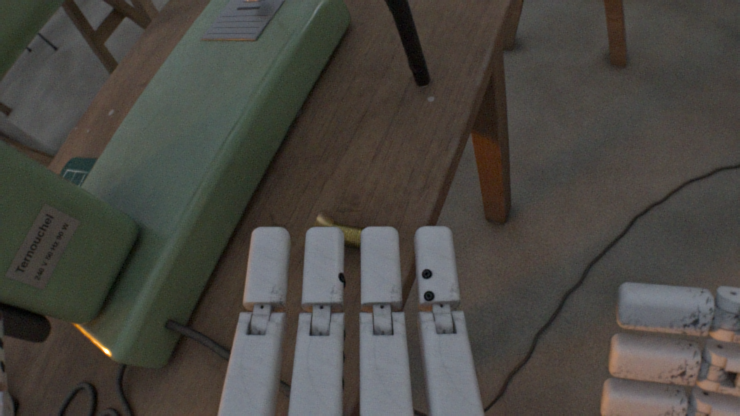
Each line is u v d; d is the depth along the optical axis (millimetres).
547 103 1126
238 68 349
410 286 295
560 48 1196
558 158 1044
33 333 230
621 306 119
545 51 1208
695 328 108
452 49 360
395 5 274
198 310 324
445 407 107
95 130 505
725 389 107
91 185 350
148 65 530
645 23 1137
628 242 896
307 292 134
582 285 891
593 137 1037
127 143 358
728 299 103
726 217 835
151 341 281
